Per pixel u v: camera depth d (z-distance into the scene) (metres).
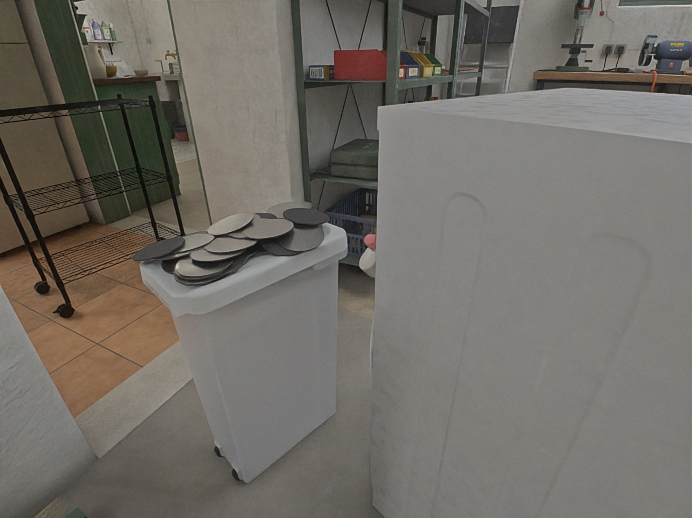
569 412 0.394
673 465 0.325
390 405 0.658
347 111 1.796
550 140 0.319
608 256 0.316
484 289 0.424
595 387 0.362
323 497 0.881
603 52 2.593
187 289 0.611
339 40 1.599
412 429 0.630
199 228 2.357
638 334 0.315
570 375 0.380
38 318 1.523
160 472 0.936
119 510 0.851
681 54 2.231
